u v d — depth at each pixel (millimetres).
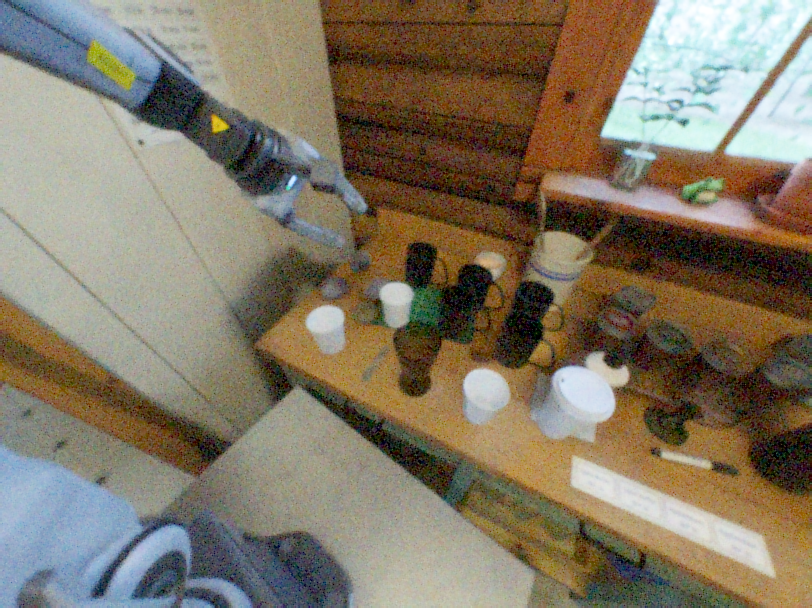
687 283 728
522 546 1015
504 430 541
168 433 699
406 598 407
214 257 671
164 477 1254
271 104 671
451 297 687
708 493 475
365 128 872
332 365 634
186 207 583
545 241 750
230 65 569
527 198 753
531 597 1016
